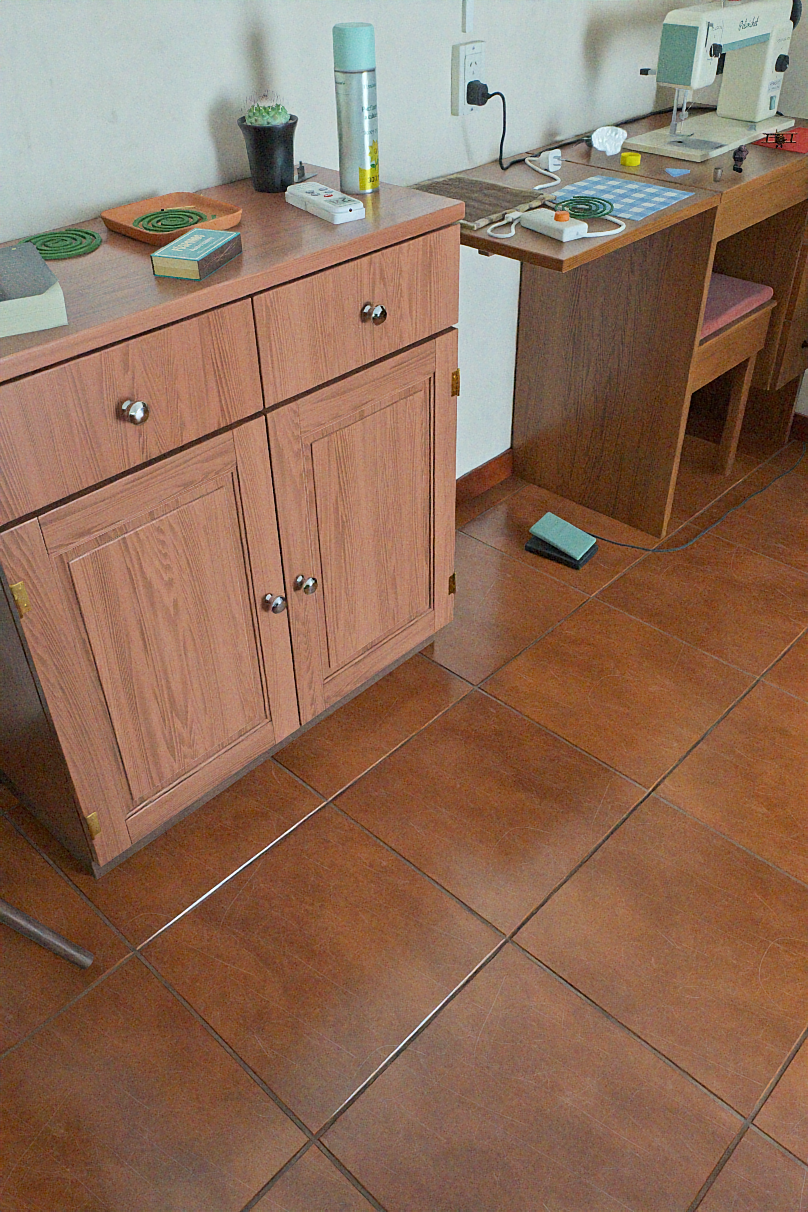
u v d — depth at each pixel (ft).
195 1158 3.919
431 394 5.125
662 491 7.117
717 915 4.769
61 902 4.880
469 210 5.498
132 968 4.588
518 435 7.851
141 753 4.639
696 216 5.991
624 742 5.690
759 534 7.368
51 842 5.176
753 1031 4.303
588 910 4.802
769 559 7.111
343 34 4.380
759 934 4.683
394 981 4.517
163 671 4.520
